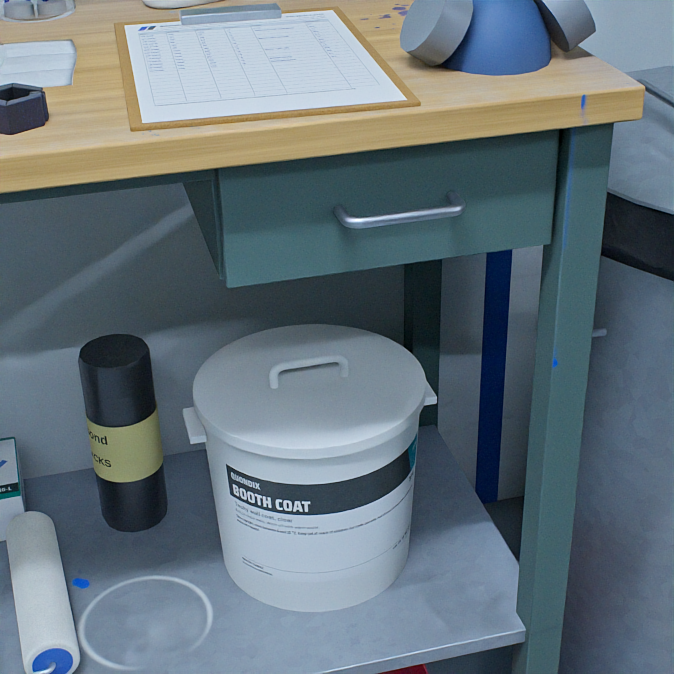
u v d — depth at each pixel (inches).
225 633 50.31
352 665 48.54
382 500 49.30
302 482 47.31
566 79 38.23
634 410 48.21
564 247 40.63
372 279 64.02
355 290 64.08
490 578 53.01
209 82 38.18
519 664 51.67
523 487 74.41
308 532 48.76
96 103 37.10
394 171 37.93
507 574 53.22
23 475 64.28
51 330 60.47
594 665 56.39
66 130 34.91
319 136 35.38
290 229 37.96
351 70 39.01
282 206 37.49
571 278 41.35
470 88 37.62
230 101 36.41
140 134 34.46
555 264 41.34
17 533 53.21
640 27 60.85
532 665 50.81
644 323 46.09
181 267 60.66
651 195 42.51
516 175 39.19
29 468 64.16
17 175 33.54
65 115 36.13
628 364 47.56
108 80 39.22
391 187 38.18
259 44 42.03
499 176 39.04
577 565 55.09
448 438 70.86
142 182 35.87
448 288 65.60
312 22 44.56
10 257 57.96
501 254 65.33
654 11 60.62
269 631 50.36
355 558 50.12
